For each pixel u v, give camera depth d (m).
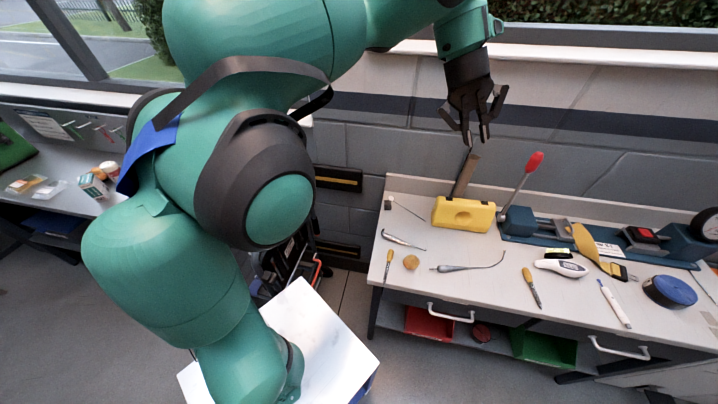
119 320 1.477
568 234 0.812
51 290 1.613
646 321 0.659
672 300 0.659
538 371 1.281
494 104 0.469
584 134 0.715
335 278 1.656
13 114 1.150
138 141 0.201
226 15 0.156
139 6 4.540
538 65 0.618
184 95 0.174
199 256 0.222
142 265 0.188
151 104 0.216
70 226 1.350
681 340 0.626
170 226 0.202
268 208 0.174
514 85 0.662
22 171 1.107
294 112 0.257
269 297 1.070
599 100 0.645
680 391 1.097
